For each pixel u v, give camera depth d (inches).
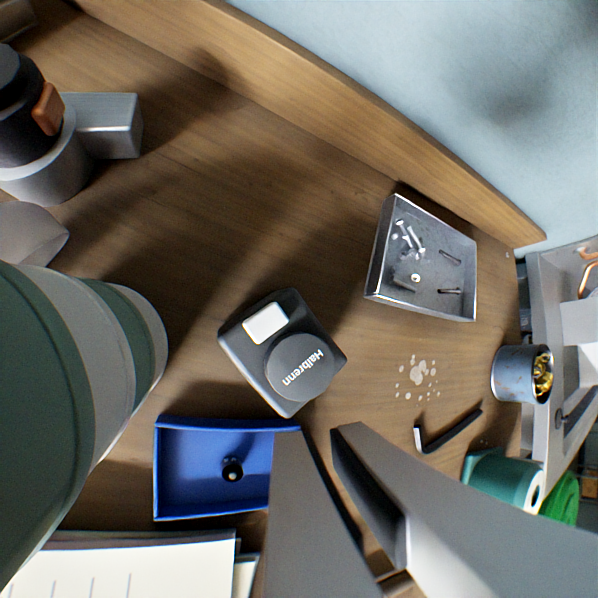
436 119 9.79
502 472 7.05
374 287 8.49
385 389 7.75
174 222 5.23
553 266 24.40
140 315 2.96
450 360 10.46
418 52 7.28
